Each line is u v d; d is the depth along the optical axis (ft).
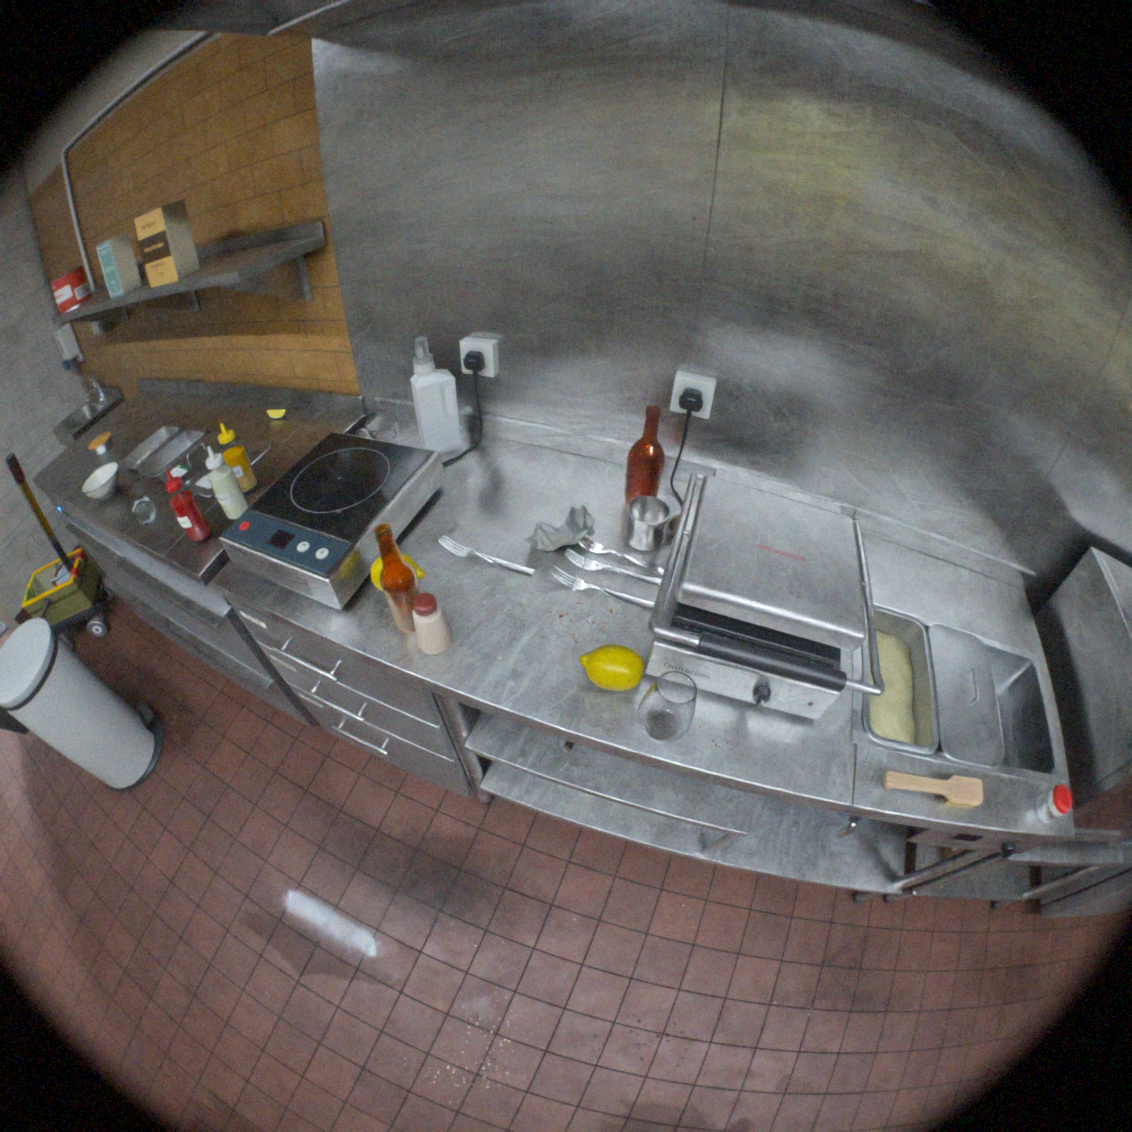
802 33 1.328
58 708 3.345
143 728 4.768
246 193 3.049
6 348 4.296
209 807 4.522
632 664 2.439
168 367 5.099
